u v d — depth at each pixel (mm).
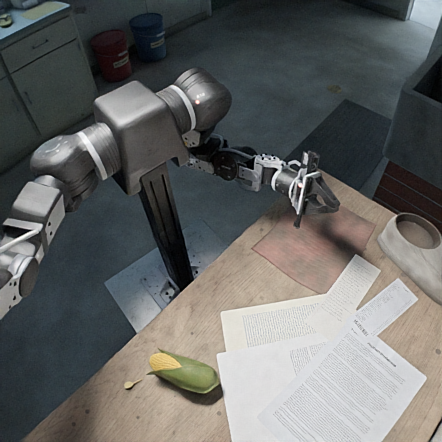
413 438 559
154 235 940
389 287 756
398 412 593
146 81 2868
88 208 2059
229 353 693
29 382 1445
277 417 610
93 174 608
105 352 1532
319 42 3164
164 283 1158
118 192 2122
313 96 2615
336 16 3552
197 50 3151
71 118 2462
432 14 3659
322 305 743
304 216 891
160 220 845
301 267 803
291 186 708
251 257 828
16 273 424
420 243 716
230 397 639
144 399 644
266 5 3780
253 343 703
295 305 747
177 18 3333
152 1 3000
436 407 588
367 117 2423
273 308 747
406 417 585
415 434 563
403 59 2957
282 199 928
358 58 2965
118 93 612
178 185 2128
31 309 1673
